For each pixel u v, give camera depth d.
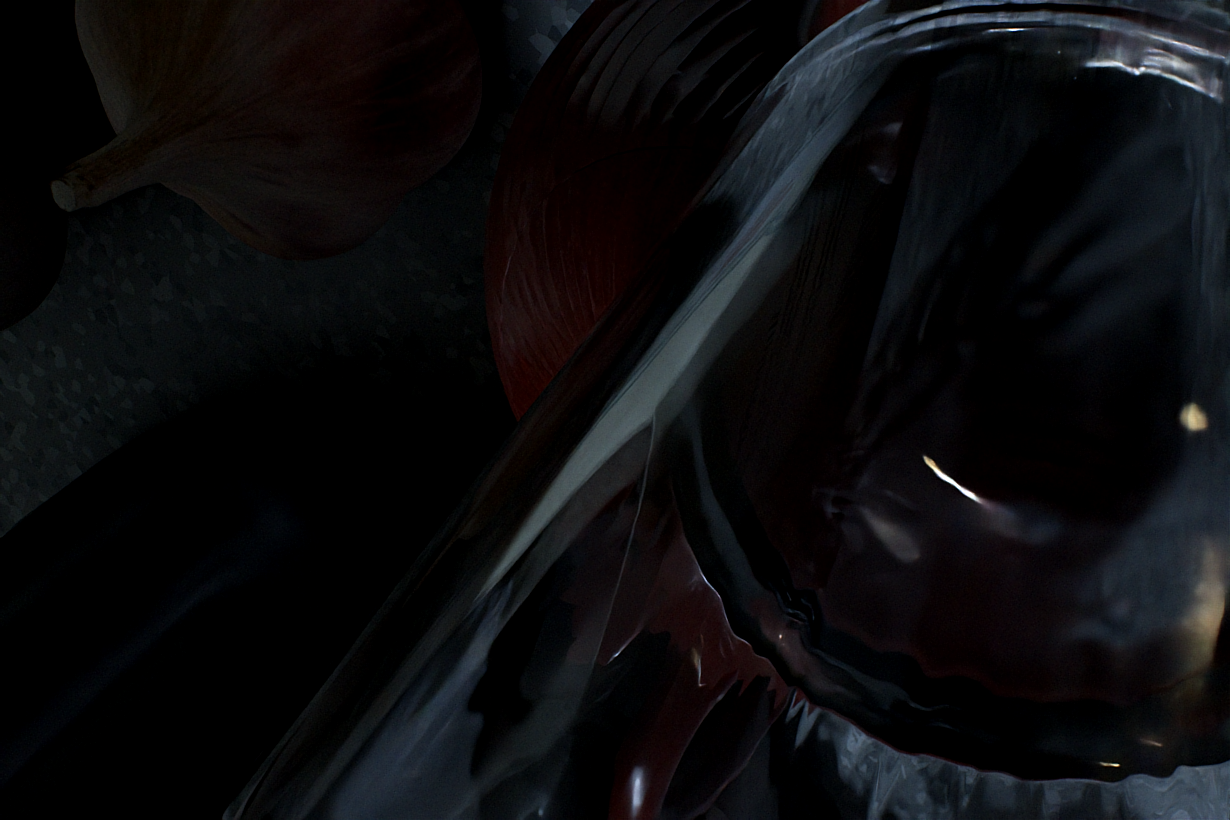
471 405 0.427
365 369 0.435
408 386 0.432
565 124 0.302
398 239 0.419
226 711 0.380
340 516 0.421
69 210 0.369
